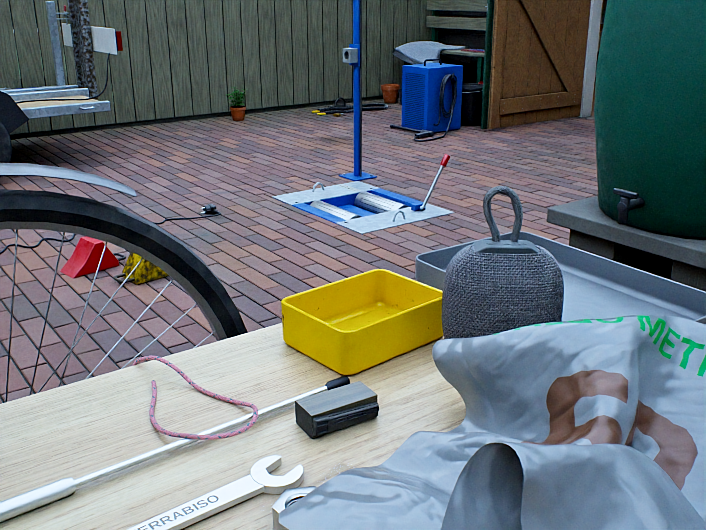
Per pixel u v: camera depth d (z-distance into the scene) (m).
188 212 3.270
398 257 2.712
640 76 1.678
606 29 1.797
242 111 5.474
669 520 0.366
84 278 2.531
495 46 4.844
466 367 0.500
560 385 0.460
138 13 5.120
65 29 4.605
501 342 0.482
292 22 5.819
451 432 0.487
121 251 2.790
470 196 3.495
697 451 0.456
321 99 6.165
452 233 2.973
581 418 0.443
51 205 0.869
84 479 0.463
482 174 3.898
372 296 0.714
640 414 0.467
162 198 3.488
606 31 1.795
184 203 3.403
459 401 0.560
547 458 0.355
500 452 0.371
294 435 0.519
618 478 0.368
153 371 0.607
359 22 3.592
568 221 1.946
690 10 1.574
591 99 5.563
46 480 0.473
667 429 0.468
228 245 2.846
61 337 2.109
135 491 0.462
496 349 0.483
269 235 2.958
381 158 4.278
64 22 4.862
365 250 2.789
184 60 5.399
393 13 6.350
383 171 3.980
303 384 0.586
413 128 5.042
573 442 0.428
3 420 0.539
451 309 0.596
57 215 0.876
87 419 0.540
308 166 4.094
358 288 0.699
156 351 2.020
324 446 0.506
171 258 0.978
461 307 0.590
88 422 0.536
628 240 1.812
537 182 3.736
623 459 0.372
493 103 4.972
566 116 5.450
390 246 2.829
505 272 0.577
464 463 0.465
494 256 0.579
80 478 0.463
